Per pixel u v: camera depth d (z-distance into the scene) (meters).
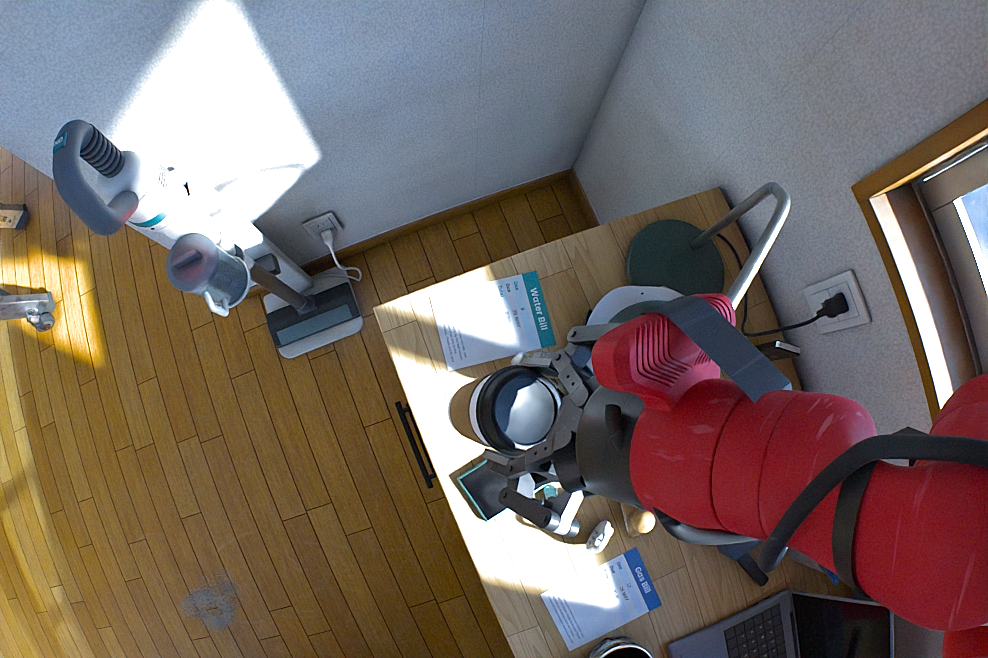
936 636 0.526
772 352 0.720
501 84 0.928
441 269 1.502
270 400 1.446
